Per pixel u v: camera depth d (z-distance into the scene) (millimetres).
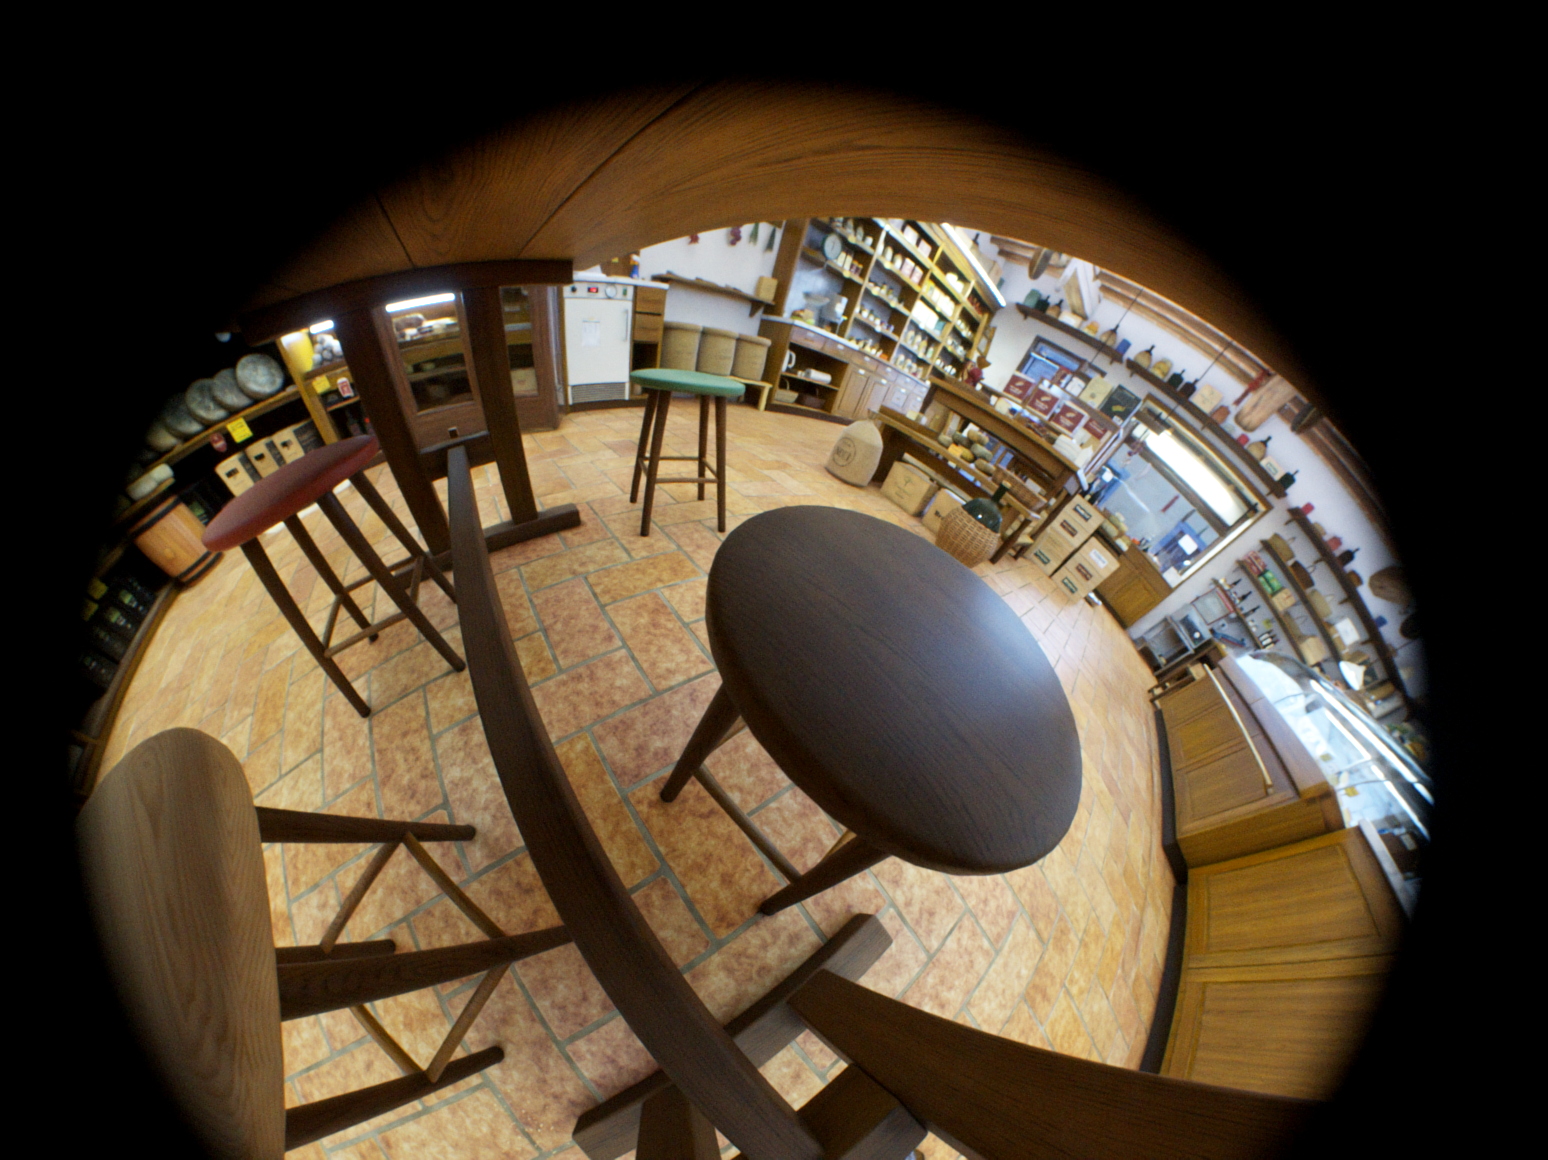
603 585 736
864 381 2208
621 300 900
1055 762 157
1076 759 170
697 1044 162
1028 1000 514
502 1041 321
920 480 1351
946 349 2212
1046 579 1978
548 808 204
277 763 336
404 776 439
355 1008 170
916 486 1390
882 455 1503
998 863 122
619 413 1516
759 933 491
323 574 310
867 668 146
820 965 437
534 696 572
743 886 519
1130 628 2705
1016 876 650
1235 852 582
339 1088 169
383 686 488
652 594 756
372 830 220
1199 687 1242
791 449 1638
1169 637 2279
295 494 132
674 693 646
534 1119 275
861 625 161
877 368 2084
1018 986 526
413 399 722
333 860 331
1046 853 133
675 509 969
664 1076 335
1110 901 699
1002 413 991
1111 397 868
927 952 531
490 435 458
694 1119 238
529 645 617
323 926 279
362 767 414
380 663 505
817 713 128
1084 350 1261
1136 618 2427
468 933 377
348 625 512
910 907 563
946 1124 113
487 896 410
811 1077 397
